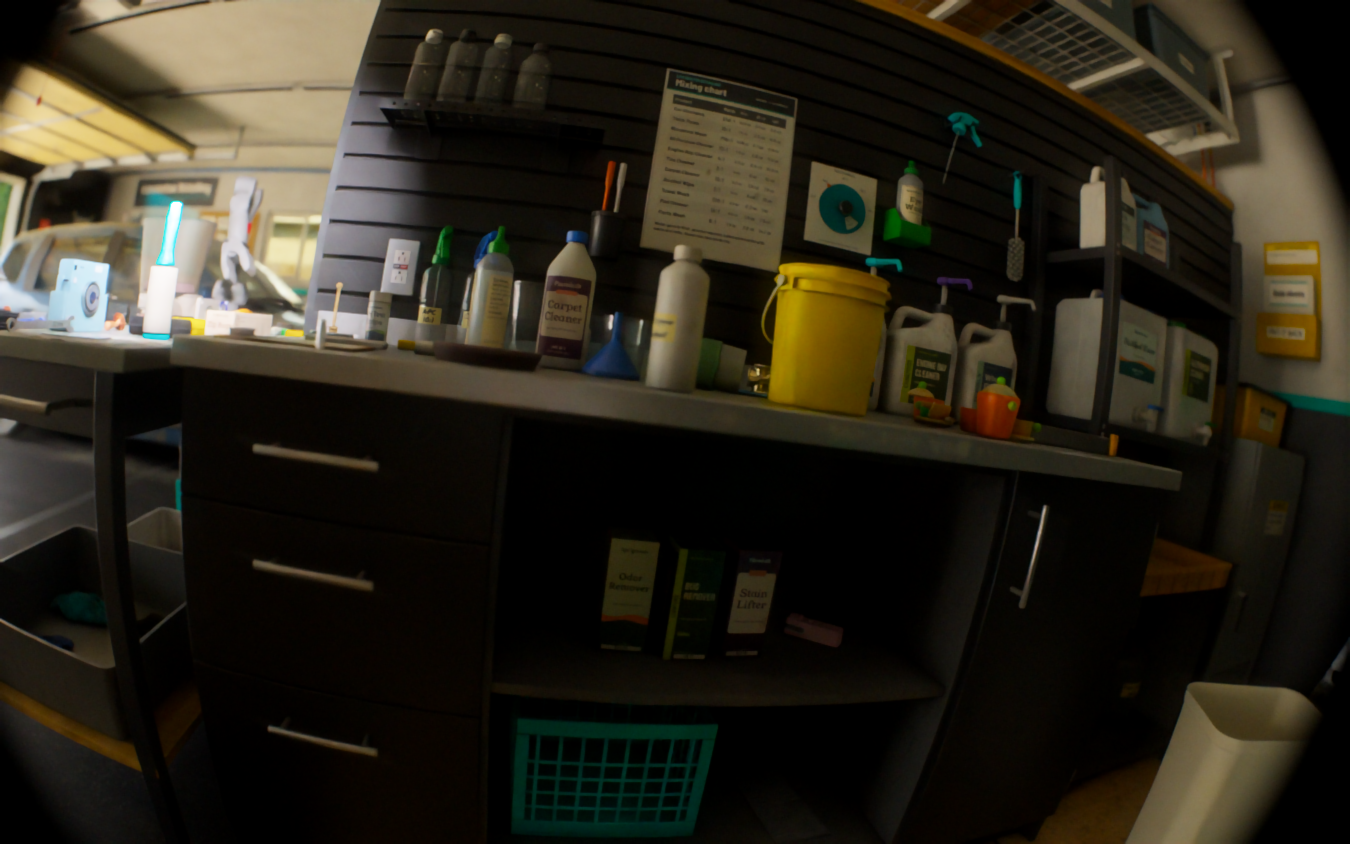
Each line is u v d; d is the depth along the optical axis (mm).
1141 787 1254
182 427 724
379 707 813
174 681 940
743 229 1416
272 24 2569
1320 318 1309
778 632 1213
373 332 1026
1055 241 1588
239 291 1773
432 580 807
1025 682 1001
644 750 1339
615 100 1343
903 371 1389
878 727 1185
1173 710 1439
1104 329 1267
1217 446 1477
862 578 1373
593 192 1362
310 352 711
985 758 1010
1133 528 1010
